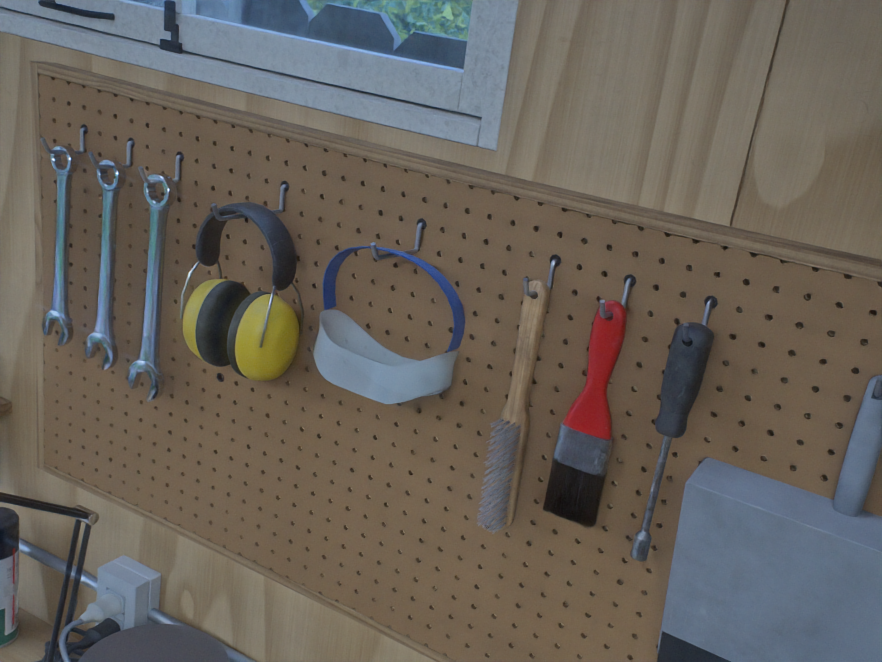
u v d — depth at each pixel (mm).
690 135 923
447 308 1070
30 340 1473
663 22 912
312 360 1183
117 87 1235
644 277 950
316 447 1212
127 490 1406
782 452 923
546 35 970
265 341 1100
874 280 850
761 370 915
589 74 957
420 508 1153
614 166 965
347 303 1137
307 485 1234
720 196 922
